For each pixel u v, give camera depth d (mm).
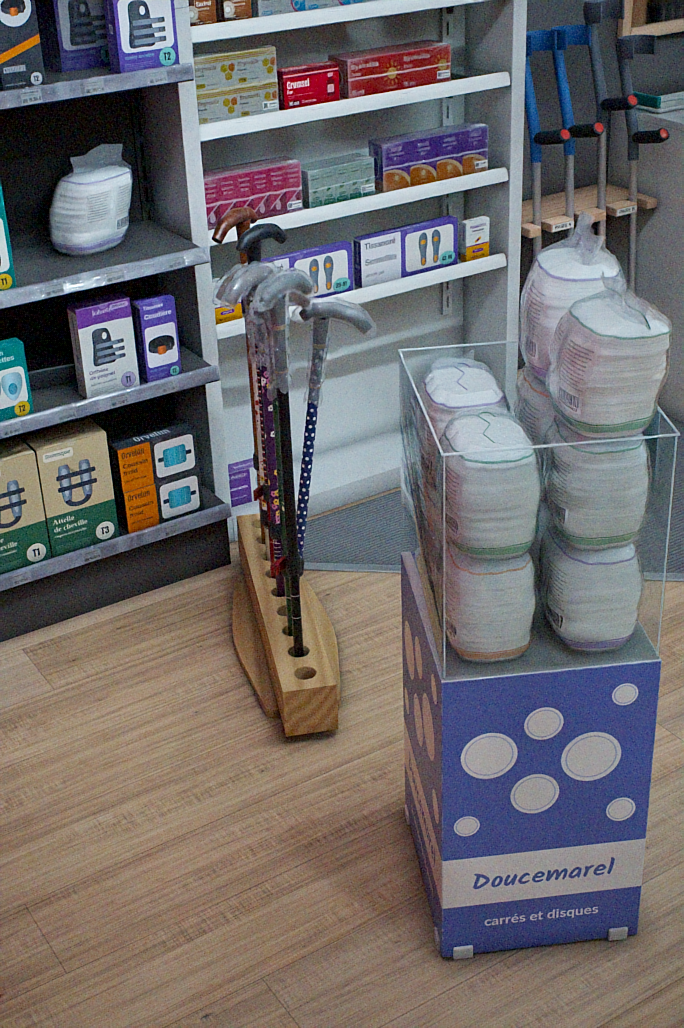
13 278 2739
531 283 1982
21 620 3064
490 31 3338
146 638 3051
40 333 3116
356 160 3228
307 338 3527
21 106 2593
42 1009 2150
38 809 2563
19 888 2384
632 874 2170
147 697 2858
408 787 2451
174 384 3007
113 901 2349
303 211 3166
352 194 3246
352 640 3016
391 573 3256
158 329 2958
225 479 3324
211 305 3115
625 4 3655
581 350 1766
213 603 3168
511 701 1980
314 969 2202
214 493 3329
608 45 3709
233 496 3433
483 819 2079
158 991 2174
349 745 2696
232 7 2896
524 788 2060
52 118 2938
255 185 3091
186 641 3035
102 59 2780
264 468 2895
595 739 2032
